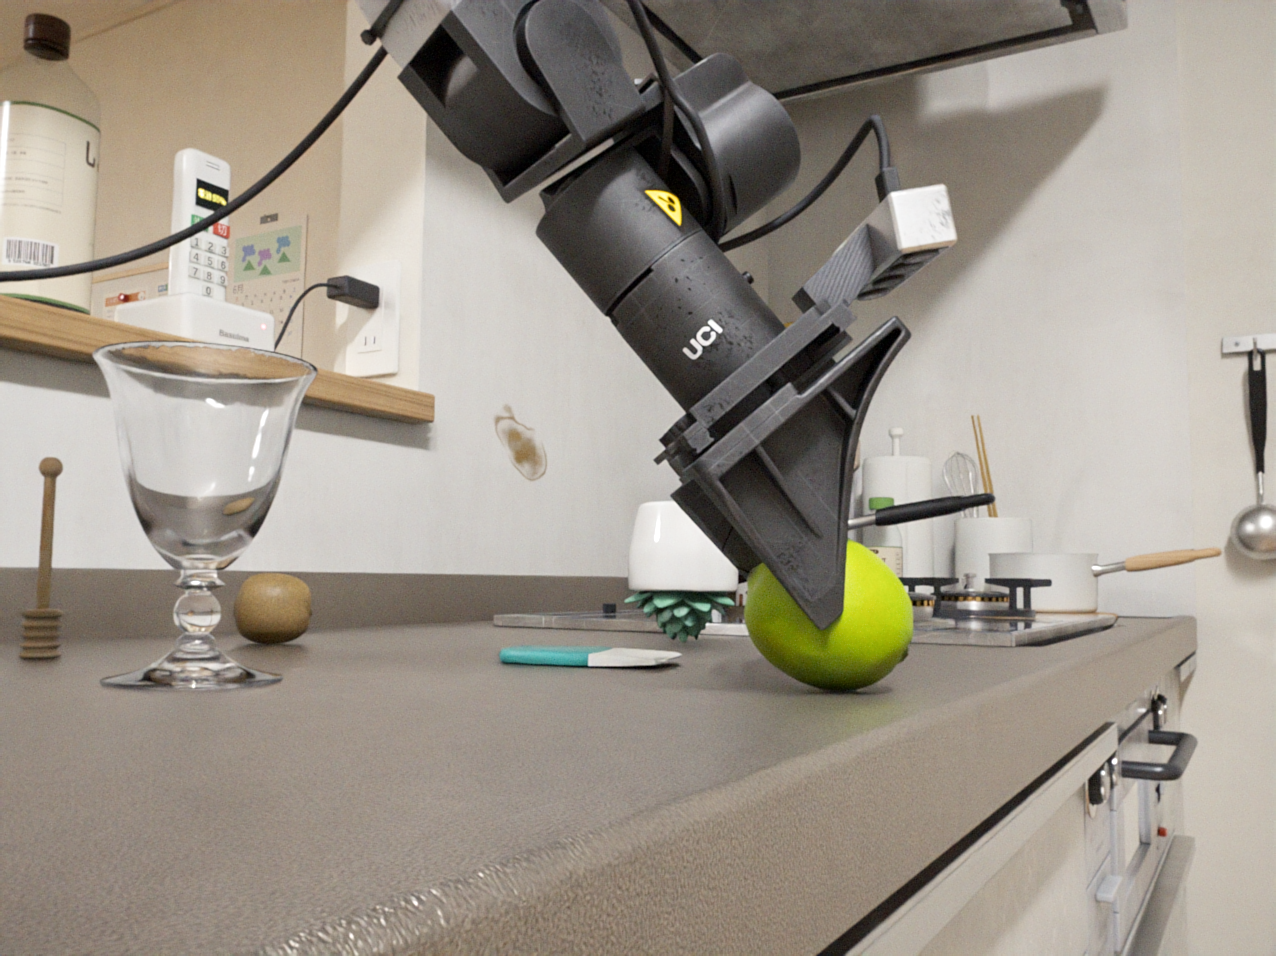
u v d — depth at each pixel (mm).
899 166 1810
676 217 456
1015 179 1712
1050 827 651
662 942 192
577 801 205
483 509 1198
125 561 822
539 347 1302
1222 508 1531
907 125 1809
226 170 961
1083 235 1653
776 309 1901
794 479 433
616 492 1443
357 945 131
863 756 289
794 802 246
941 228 442
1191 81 1598
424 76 457
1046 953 626
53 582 762
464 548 1167
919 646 801
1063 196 1673
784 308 1893
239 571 901
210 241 944
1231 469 1530
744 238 509
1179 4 1616
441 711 380
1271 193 1534
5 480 746
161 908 153
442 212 1156
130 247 2855
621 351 1468
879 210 454
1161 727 1183
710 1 1453
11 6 2915
